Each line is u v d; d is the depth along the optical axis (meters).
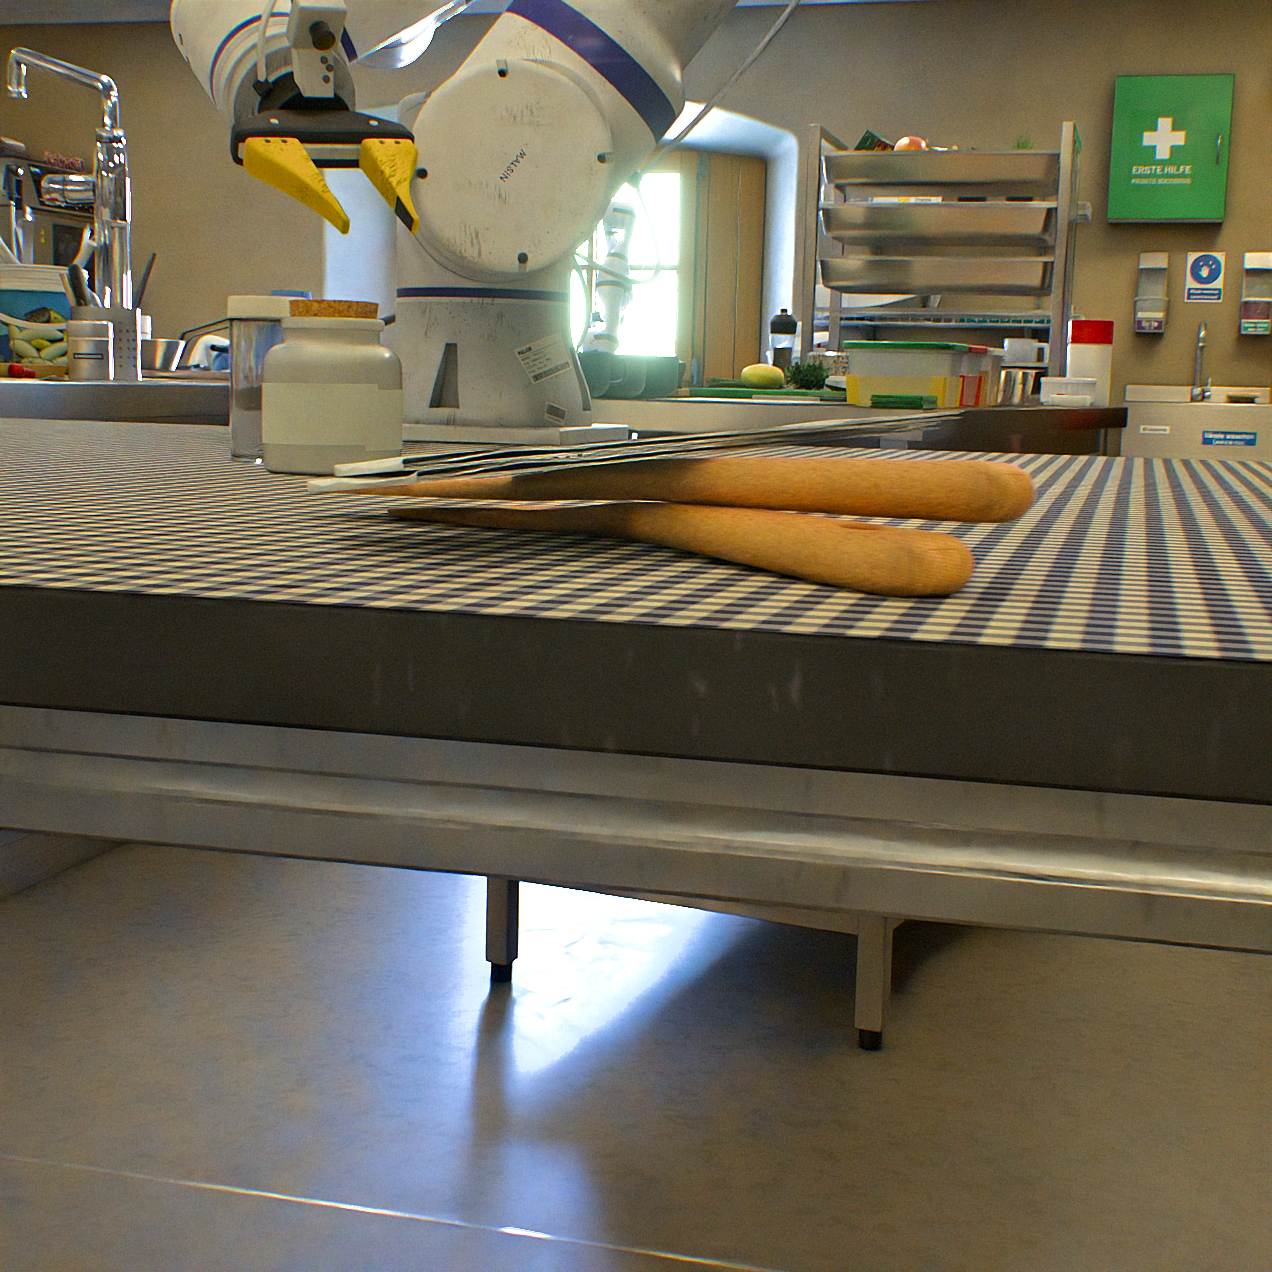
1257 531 0.812
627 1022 2.717
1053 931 0.450
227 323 6.679
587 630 0.460
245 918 3.183
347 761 0.492
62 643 0.499
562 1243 2.022
